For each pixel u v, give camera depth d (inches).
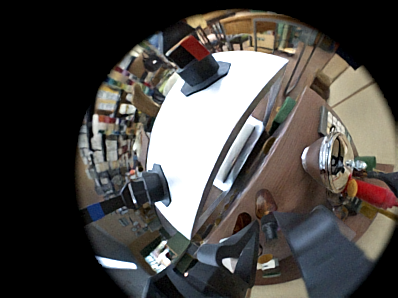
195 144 6.31
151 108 7.19
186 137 6.36
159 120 6.83
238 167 34.85
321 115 3.49
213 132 5.82
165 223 87.70
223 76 4.08
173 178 7.77
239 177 41.78
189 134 6.24
